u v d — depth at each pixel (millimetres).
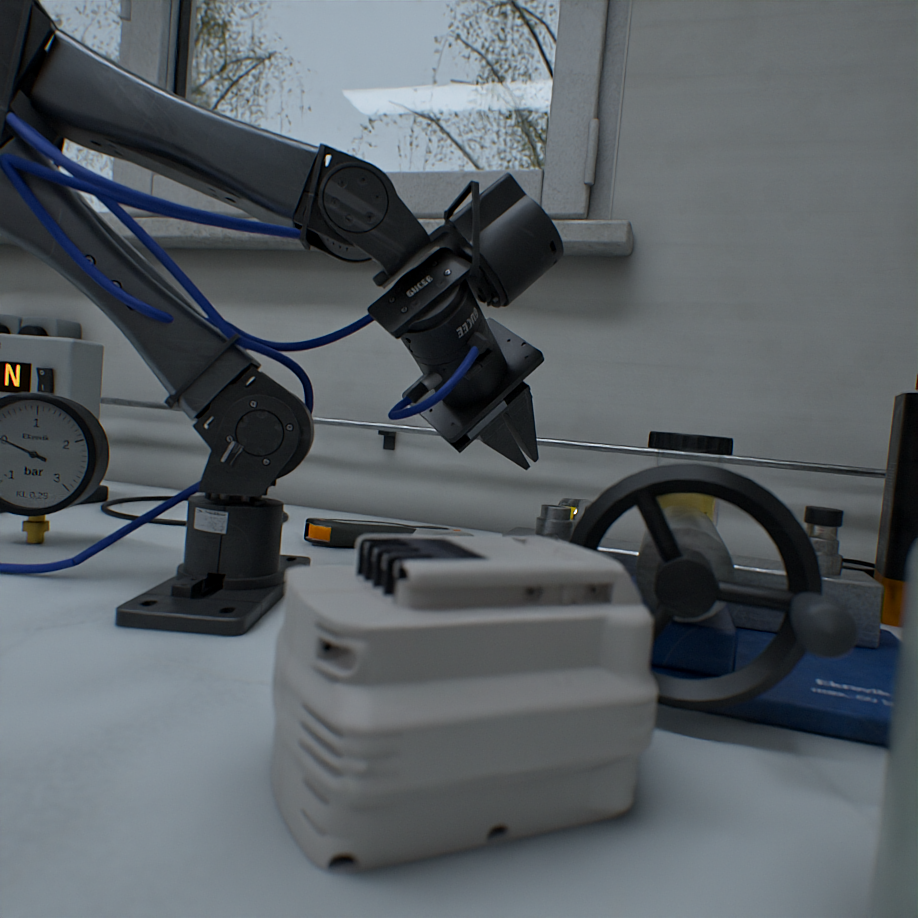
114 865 199
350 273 943
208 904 187
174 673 341
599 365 852
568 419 864
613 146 925
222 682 335
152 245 433
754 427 804
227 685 332
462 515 906
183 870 199
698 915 200
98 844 208
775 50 790
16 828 212
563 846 227
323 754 201
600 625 237
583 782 239
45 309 1091
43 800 227
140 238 432
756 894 212
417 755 201
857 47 767
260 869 203
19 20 418
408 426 889
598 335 852
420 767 202
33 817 218
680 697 317
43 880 191
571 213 921
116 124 437
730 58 804
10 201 427
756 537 806
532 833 232
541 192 935
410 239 468
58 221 433
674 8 820
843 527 780
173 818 224
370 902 193
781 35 788
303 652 219
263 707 311
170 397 449
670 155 824
